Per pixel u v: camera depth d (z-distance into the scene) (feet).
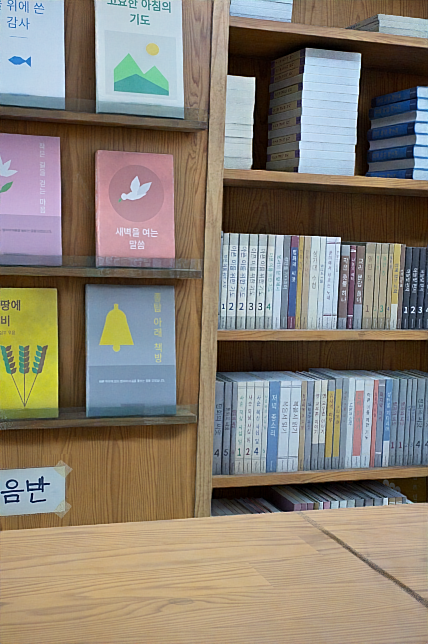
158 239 4.618
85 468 4.764
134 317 4.682
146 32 4.548
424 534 2.241
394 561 2.048
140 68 4.522
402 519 2.354
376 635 1.665
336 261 6.932
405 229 8.170
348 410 7.091
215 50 4.741
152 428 4.856
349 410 7.094
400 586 1.903
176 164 4.751
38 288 4.546
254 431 6.863
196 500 4.962
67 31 4.511
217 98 4.771
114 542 2.103
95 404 4.590
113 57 4.483
